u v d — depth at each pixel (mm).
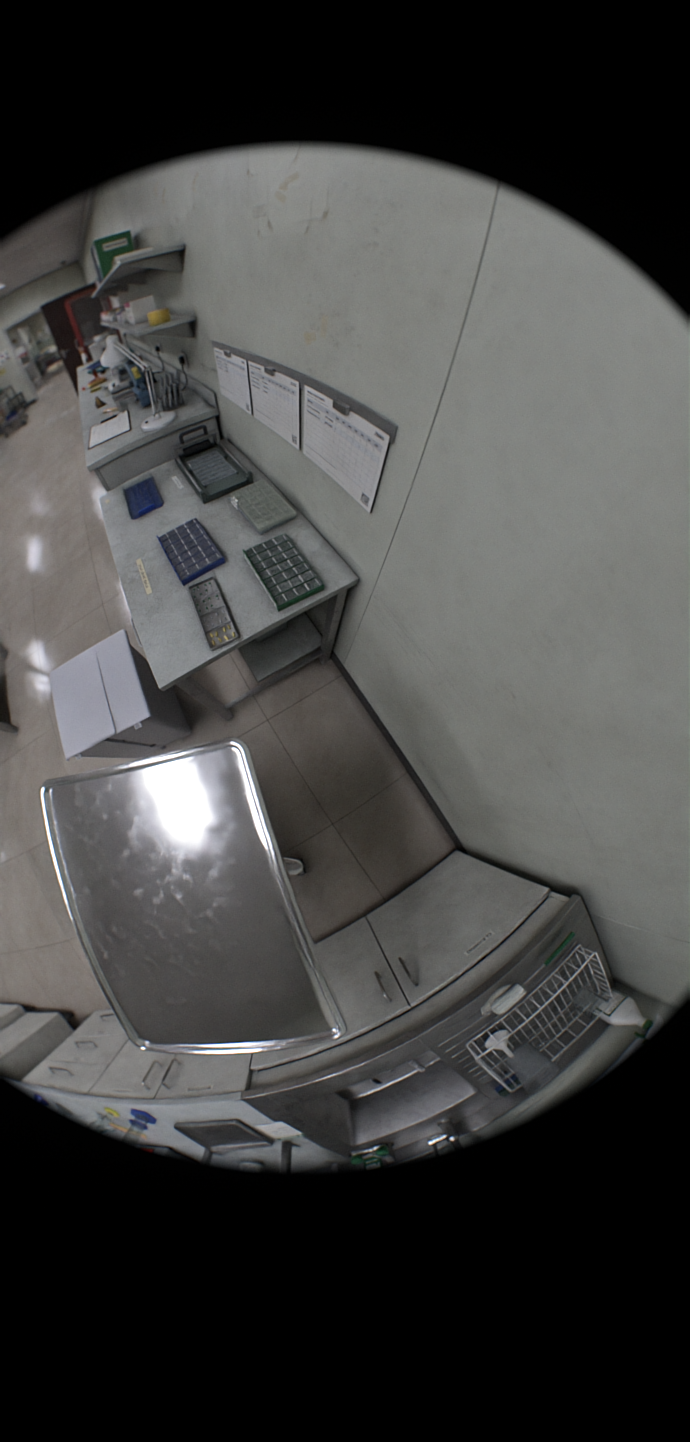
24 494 2282
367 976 647
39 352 4972
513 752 600
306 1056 404
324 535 935
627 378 104
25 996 678
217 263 385
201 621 823
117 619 1675
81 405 1258
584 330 104
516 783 629
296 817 1312
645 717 259
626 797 313
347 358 404
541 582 365
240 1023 323
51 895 1057
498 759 668
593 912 418
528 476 293
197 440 1033
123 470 1067
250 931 413
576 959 346
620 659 281
